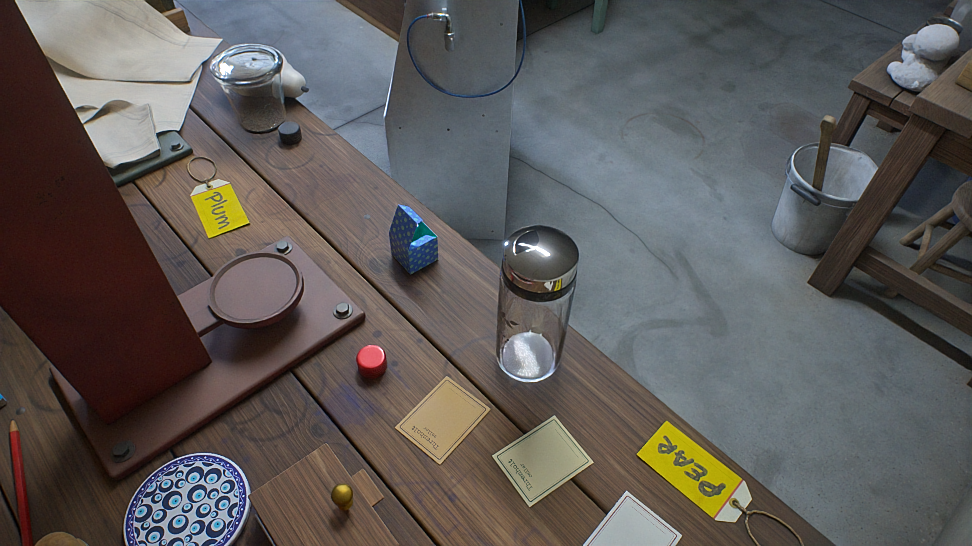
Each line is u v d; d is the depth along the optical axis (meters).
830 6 2.873
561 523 0.548
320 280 0.698
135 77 0.942
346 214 0.780
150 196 0.793
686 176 2.121
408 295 0.702
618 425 0.607
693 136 2.257
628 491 0.567
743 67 2.544
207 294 0.637
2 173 0.400
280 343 0.645
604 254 1.892
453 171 1.726
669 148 2.212
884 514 1.415
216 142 0.862
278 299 0.638
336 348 0.656
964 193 1.647
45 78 0.386
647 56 2.581
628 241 1.928
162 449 0.576
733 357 1.670
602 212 2.005
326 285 0.693
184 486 0.553
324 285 0.693
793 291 1.816
